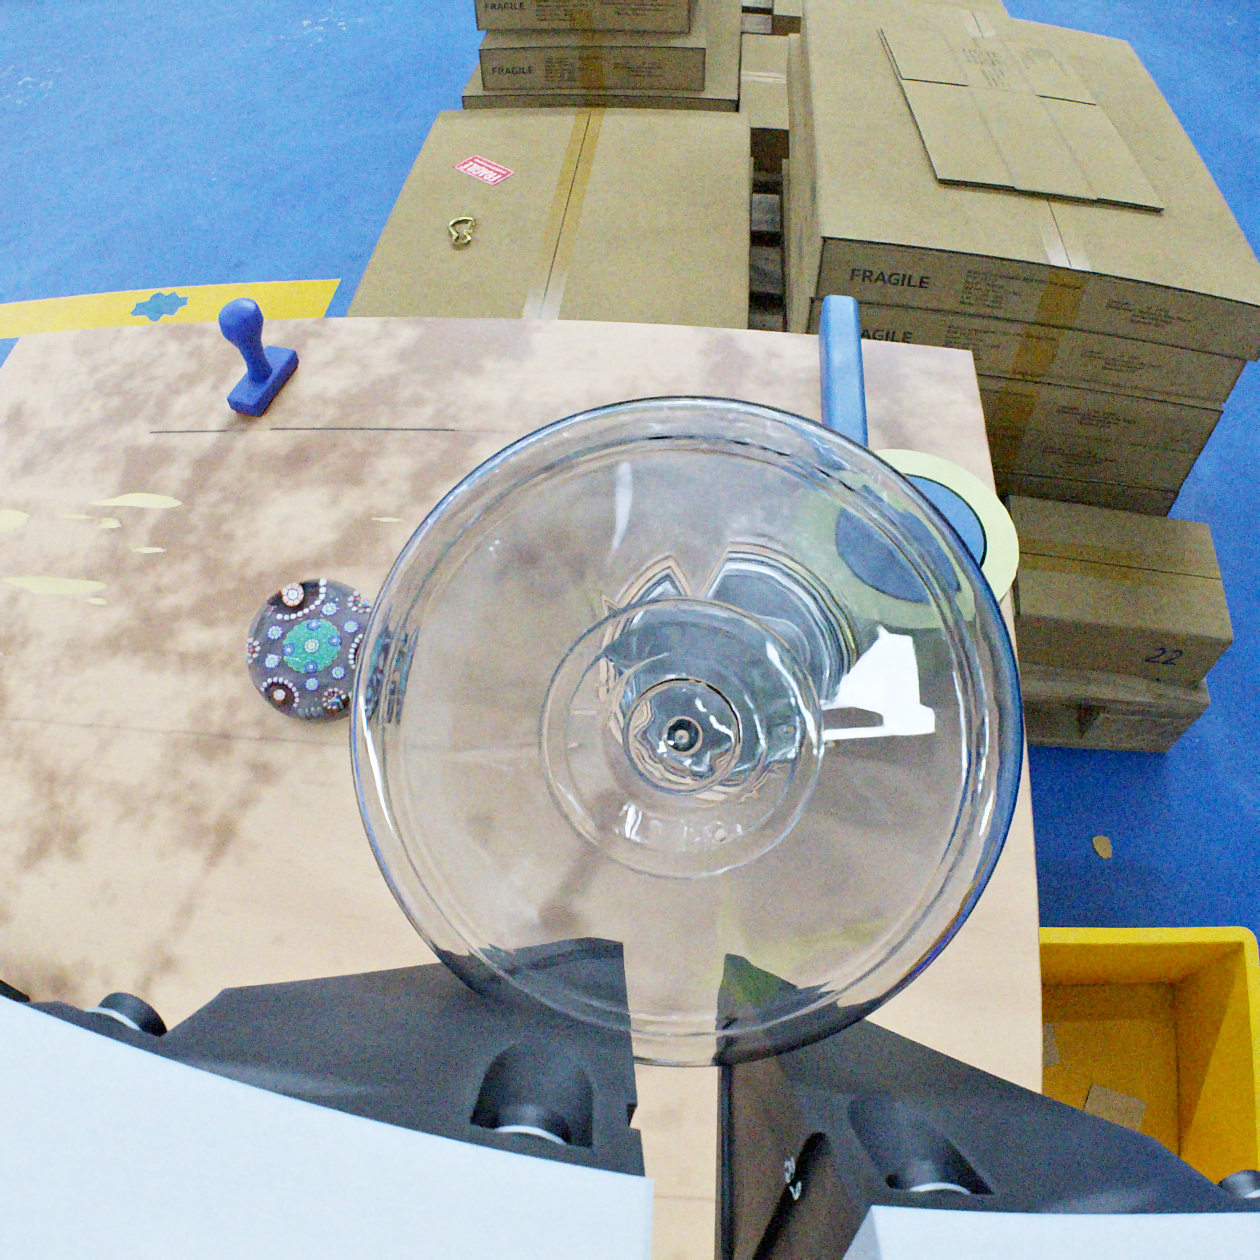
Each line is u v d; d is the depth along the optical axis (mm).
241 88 2346
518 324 639
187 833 457
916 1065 86
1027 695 1182
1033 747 1294
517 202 1437
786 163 1631
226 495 568
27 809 462
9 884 440
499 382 610
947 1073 85
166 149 2191
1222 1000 967
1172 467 1197
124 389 624
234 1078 54
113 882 443
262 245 1915
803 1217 65
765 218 1675
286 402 608
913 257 983
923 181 1040
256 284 1842
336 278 1837
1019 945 423
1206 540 1163
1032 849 447
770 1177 74
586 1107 66
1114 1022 1079
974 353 1090
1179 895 1174
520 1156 51
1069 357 1074
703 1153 381
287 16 2618
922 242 975
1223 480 1544
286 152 2122
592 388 605
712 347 623
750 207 1556
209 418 603
